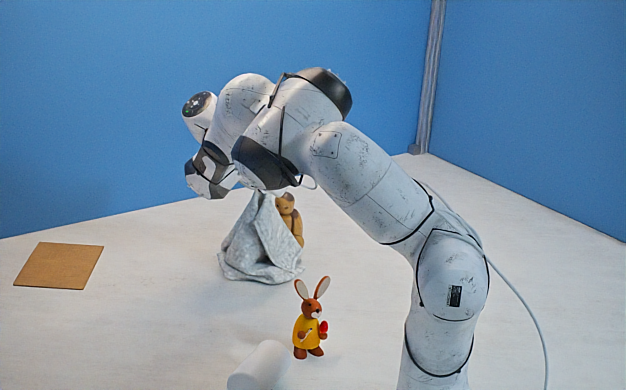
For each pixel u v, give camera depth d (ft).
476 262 4.833
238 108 5.139
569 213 8.577
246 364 5.677
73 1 7.114
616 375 6.262
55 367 5.908
